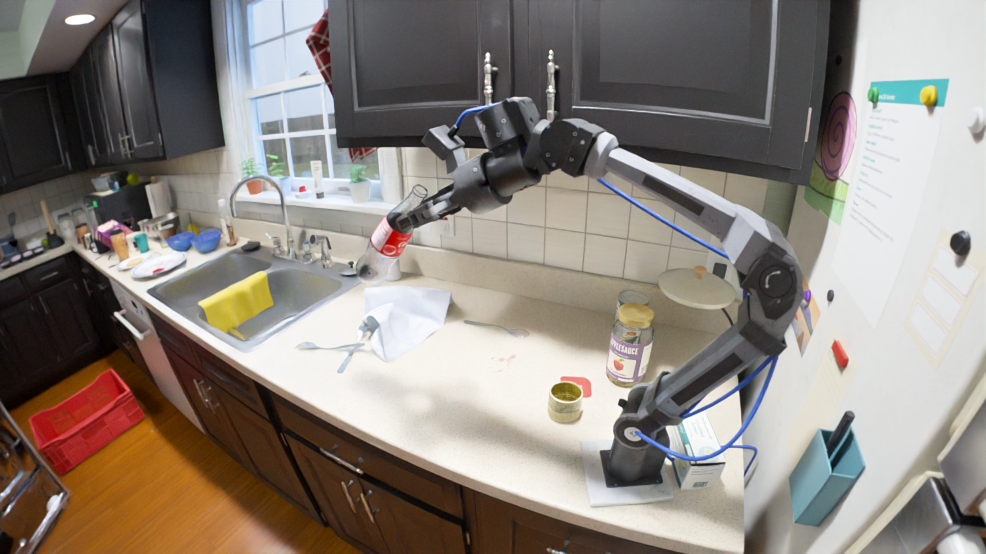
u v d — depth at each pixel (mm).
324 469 940
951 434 192
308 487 1126
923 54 246
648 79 542
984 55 166
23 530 869
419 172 1173
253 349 912
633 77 551
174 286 1319
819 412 431
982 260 180
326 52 884
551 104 593
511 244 1136
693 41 488
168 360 1350
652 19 500
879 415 289
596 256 1038
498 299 1153
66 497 1133
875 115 359
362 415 730
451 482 677
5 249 1665
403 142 799
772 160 502
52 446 1232
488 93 627
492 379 833
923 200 264
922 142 263
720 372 427
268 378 818
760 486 568
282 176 1418
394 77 726
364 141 841
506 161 481
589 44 561
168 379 1524
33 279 1658
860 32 378
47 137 1737
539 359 893
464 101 692
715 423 673
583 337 967
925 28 236
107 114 1514
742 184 802
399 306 1056
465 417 731
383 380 829
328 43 845
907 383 255
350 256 1427
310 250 1404
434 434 691
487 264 1177
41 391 1773
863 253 386
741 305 433
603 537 557
